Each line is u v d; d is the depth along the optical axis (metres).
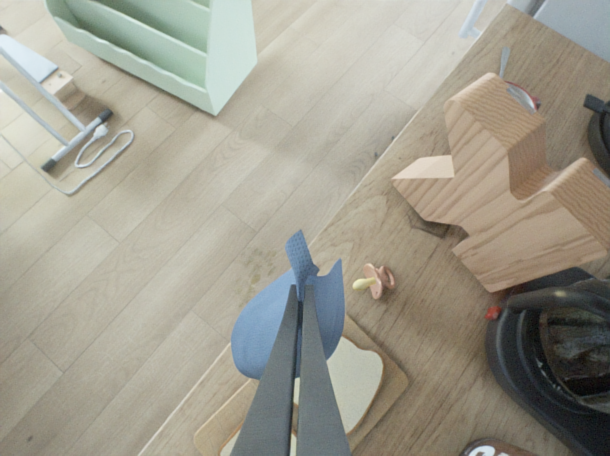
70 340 1.292
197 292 1.369
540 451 0.433
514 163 0.343
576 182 0.324
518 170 0.351
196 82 1.554
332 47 1.781
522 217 0.363
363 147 1.607
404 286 0.490
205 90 1.427
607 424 0.408
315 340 0.125
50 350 1.277
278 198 1.509
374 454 0.424
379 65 1.760
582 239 0.319
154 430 1.214
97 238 1.416
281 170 1.551
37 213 1.436
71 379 1.251
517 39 0.645
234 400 0.427
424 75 1.755
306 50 1.767
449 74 0.611
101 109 1.604
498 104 0.347
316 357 0.118
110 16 1.443
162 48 1.457
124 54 1.483
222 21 1.261
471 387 0.453
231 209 1.483
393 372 0.446
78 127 1.518
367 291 0.485
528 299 0.364
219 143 1.578
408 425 0.435
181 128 1.593
